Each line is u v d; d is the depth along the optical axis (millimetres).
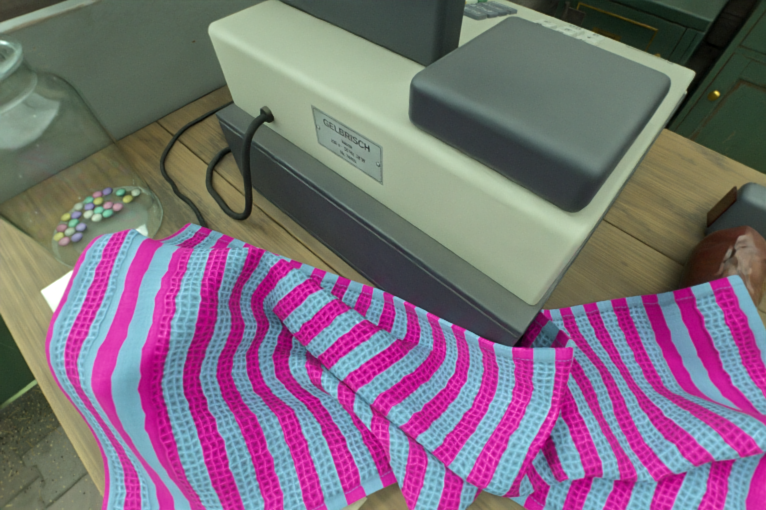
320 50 266
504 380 266
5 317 329
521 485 242
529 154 170
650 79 193
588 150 159
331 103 241
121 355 217
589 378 285
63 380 225
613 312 336
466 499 240
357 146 252
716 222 374
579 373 288
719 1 1153
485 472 235
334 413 287
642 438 264
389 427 254
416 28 235
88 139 440
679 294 300
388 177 252
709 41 1431
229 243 372
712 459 232
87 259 257
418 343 320
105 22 388
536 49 207
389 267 297
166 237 383
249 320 281
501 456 238
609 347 320
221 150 449
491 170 198
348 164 277
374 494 260
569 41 214
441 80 187
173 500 245
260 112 311
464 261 255
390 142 226
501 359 257
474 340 267
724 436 230
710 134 1287
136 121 472
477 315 249
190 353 241
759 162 1237
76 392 225
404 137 216
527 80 189
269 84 280
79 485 1019
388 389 269
